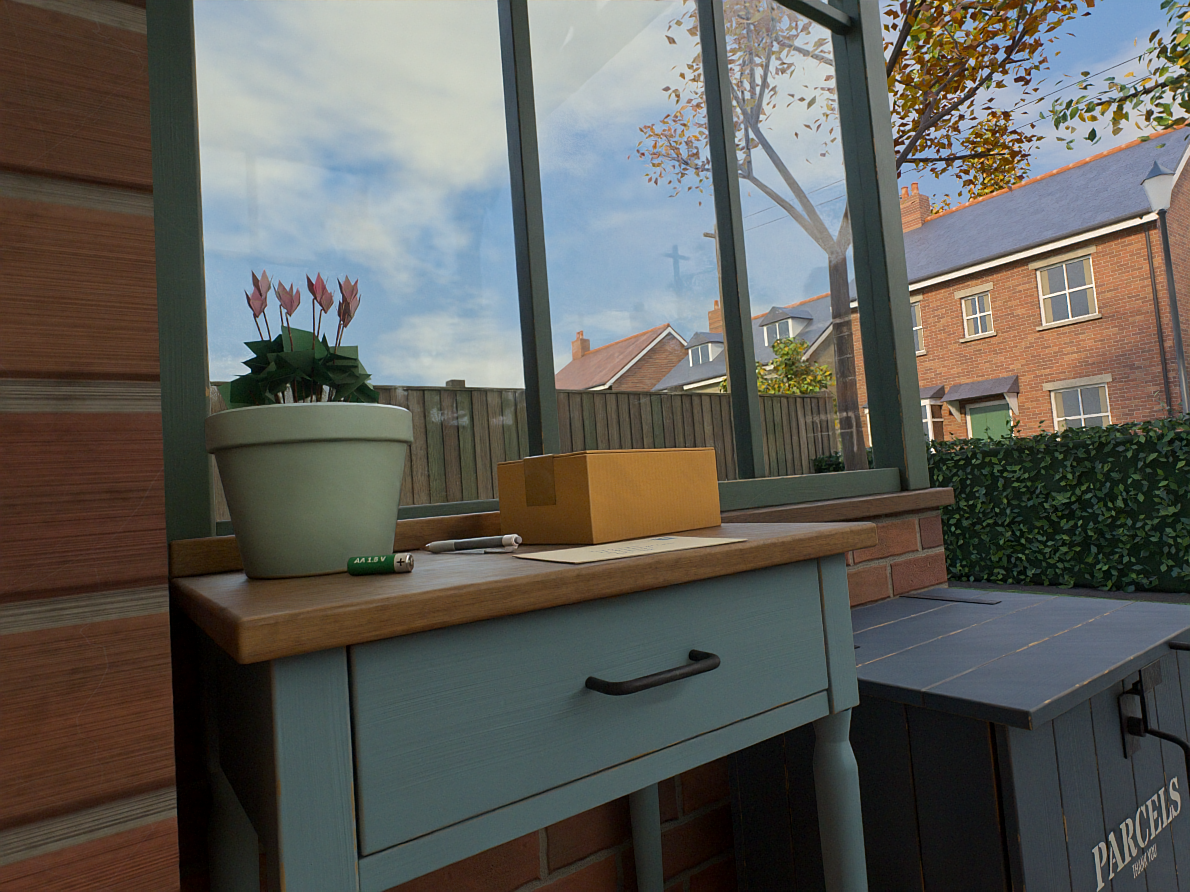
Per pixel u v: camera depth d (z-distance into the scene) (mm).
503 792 466
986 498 4913
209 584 574
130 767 256
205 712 641
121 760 255
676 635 564
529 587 464
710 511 801
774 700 621
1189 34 6490
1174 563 4084
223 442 562
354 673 420
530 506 744
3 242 249
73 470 255
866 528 680
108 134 271
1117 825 798
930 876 748
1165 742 901
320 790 402
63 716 247
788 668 635
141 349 270
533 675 487
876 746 796
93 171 267
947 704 712
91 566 255
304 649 382
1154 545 4159
